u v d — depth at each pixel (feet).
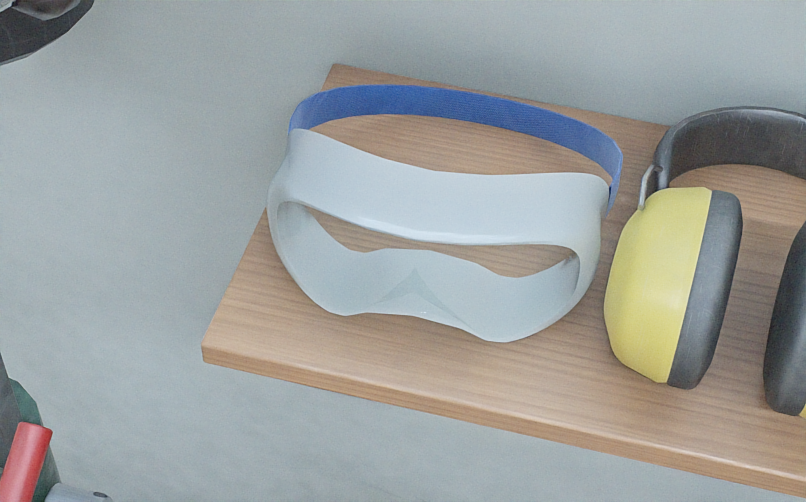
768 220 2.251
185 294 3.145
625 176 2.313
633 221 1.945
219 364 2.078
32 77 2.741
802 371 1.805
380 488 3.547
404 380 2.015
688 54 2.285
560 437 1.990
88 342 3.397
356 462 3.484
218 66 2.586
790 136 2.275
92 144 2.844
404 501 3.563
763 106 2.324
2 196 3.052
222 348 2.050
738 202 1.939
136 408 3.568
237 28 2.503
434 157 2.334
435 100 2.372
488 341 2.068
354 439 3.408
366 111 2.371
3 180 3.009
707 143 2.271
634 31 2.279
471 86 2.460
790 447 1.950
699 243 1.851
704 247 1.845
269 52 2.526
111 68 2.664
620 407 1.991
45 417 3.724
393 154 2.337
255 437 3.521
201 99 2.663
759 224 2.244
